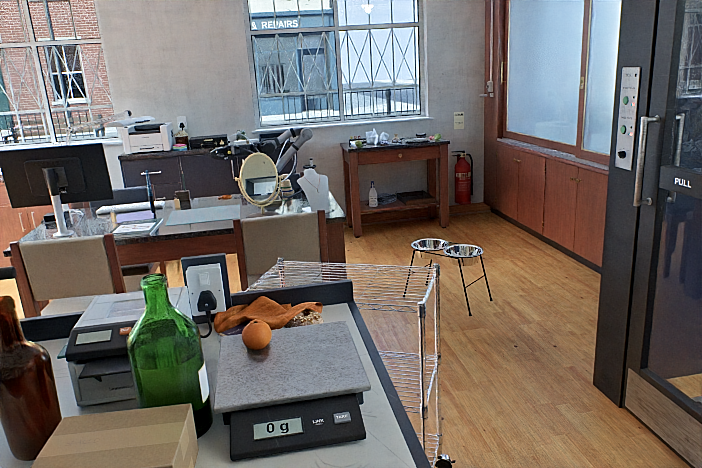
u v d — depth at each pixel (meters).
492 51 4.944
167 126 4.476
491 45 4.928
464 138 5.309
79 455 0.743
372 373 1.058
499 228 4.974
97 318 1.052
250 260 2.559
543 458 2.101
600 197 3.593
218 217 2.899
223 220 2.840
